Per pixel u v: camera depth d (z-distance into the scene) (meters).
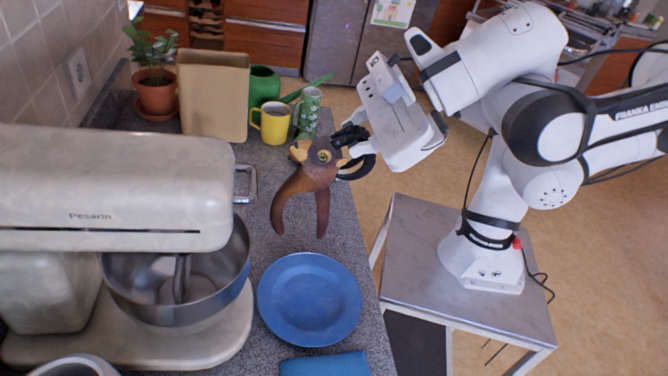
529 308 0.899
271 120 1.013
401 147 0.495
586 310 1.949
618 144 0.677
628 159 0.696
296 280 0.750
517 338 0.843
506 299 0.907
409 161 0.506
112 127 0.983
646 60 0.530
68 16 0.758
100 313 0.600
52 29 0.700
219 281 0.654
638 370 1.738
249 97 1.088
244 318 0.639
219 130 1.010
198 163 0.438
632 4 3.507
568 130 0.449
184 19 2.806
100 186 0.393
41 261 0.452
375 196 2.314
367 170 0.606
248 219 0.851
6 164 0.384
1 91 0.563
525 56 0.487
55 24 0.710
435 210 1.102
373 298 0.757
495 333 0.847
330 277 0.764
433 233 1.030
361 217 2.157
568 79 2.290
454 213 1.107
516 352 1.696
